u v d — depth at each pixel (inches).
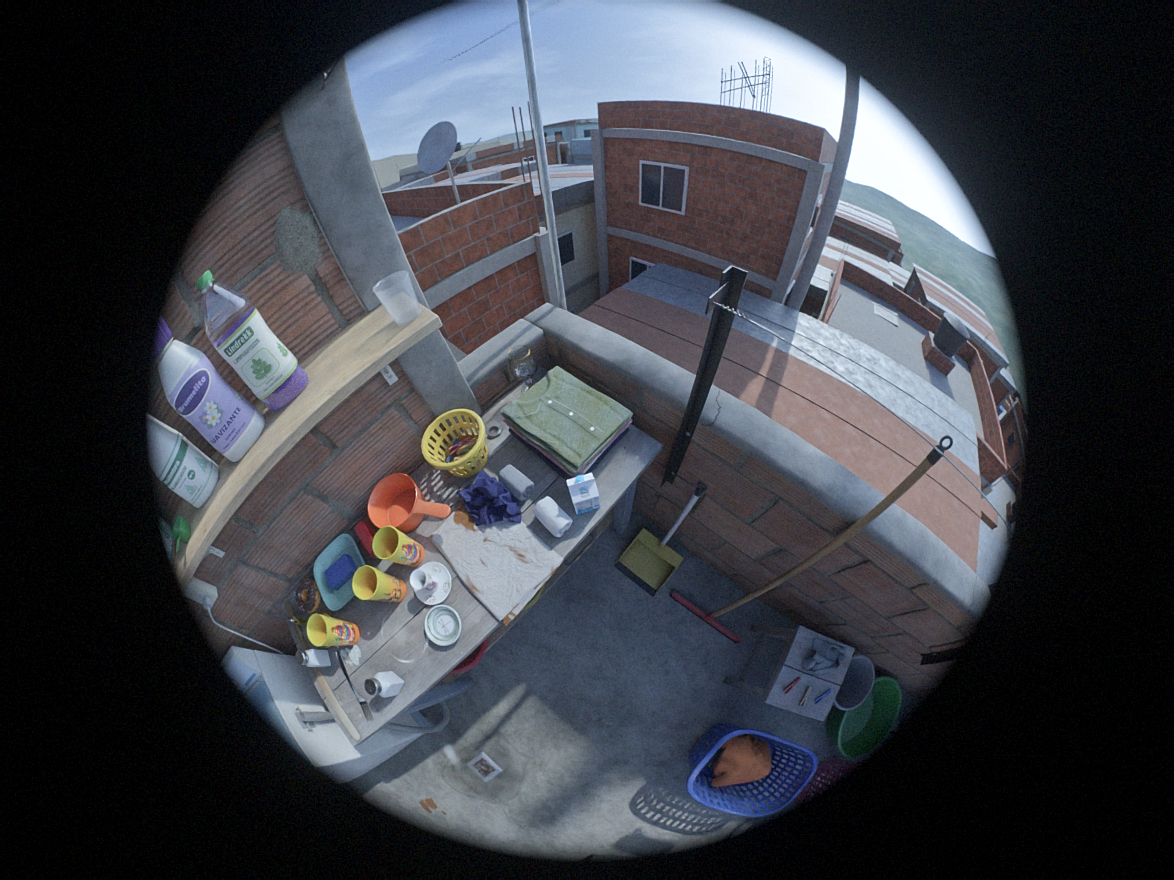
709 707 36.23
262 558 18.97
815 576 29.91
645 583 51.04
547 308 40.13
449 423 32.97
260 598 19.24
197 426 8.76
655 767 30.32
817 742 26.30
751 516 33.08
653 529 57.24
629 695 39.34
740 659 40.66
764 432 26.36
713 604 47.48
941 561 15.44
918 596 17.55
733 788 23.67
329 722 17.97
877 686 27.74
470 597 24.11
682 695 38.33
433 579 23.85
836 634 34.00
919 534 17.77
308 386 15.23
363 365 15.63
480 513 27.71
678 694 38.54
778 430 26.35
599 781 29.29
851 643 31.93
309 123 7.82
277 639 22.05
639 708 37.73
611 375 34.38
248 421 12.08
